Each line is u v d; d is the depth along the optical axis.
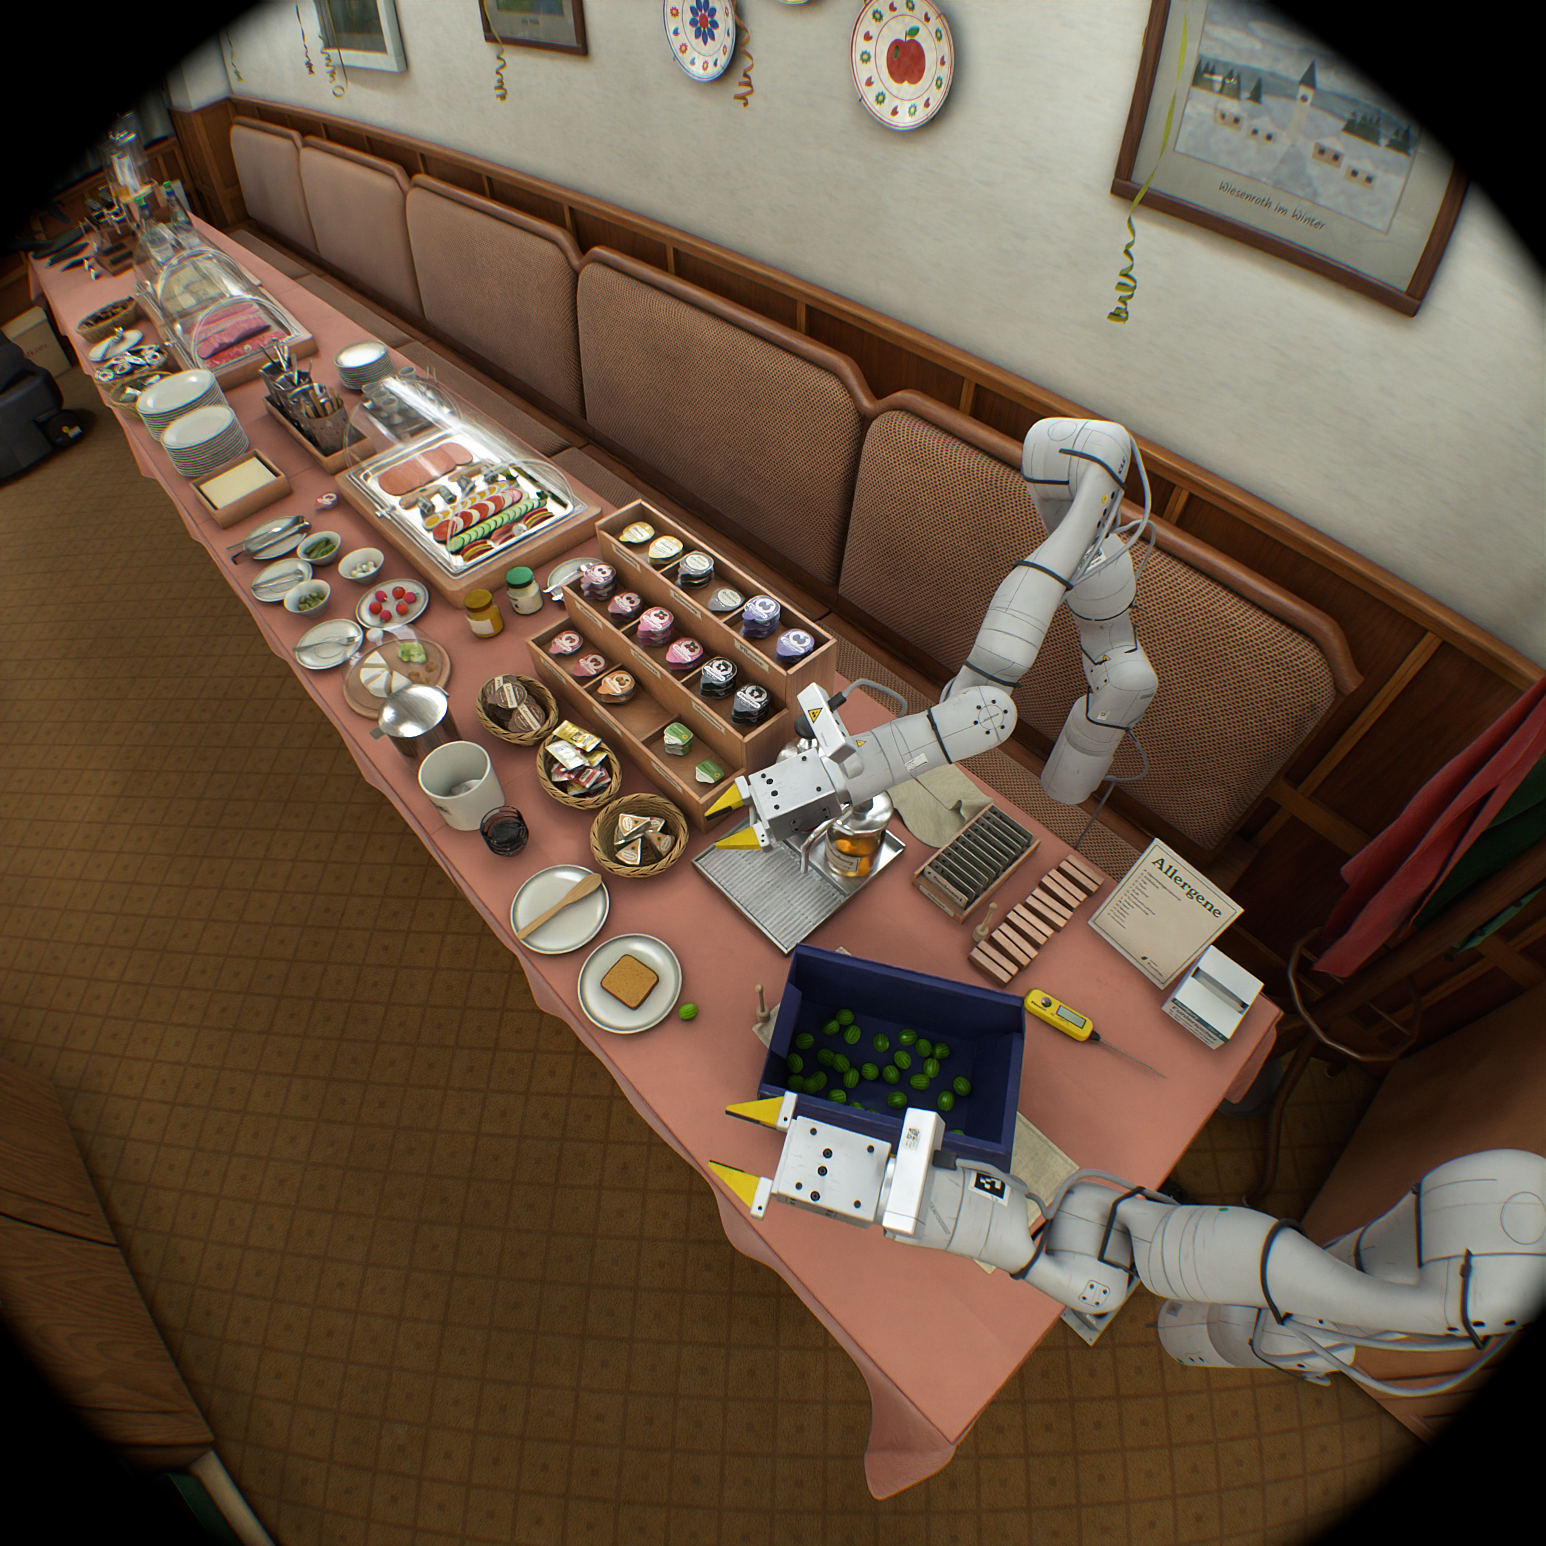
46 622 2.835
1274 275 1.106
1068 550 0.866
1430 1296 0.404
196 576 2.950
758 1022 1.209
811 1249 1.034
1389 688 1.322
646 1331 1.592
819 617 2.175
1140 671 1.162
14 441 3.307
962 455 1.609
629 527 1.510
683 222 1.973
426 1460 1.442
